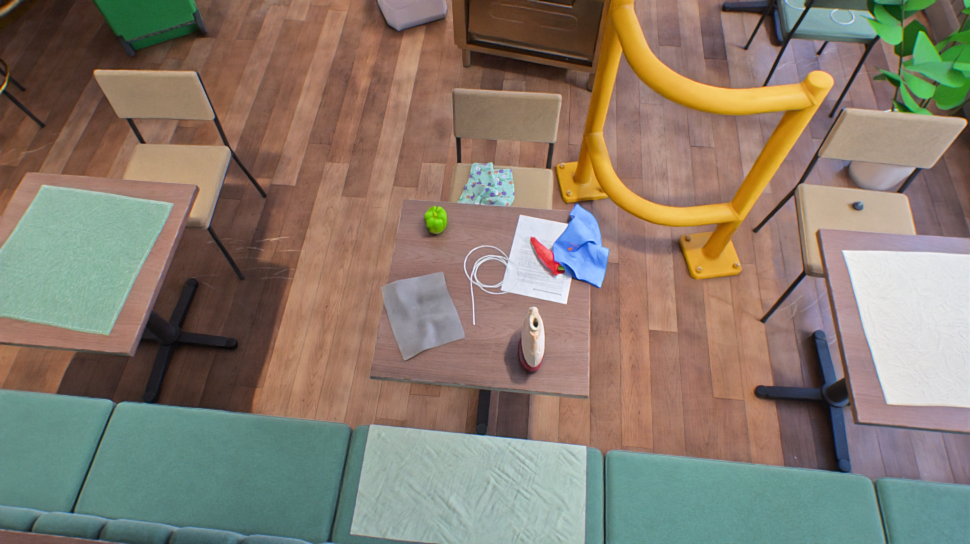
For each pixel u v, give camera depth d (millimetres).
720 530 1823
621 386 2520
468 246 1996
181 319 2673
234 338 2629
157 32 3544
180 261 2877
